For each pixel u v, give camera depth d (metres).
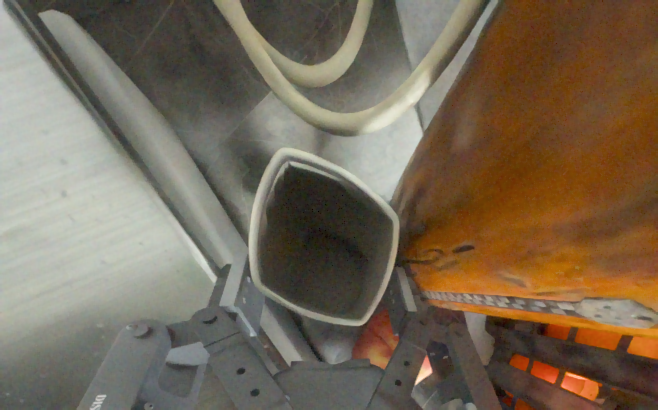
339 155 0.161
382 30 0.142
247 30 0.073
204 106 0.134
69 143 0.073
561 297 0.061
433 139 0.083
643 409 0.259
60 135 0.072
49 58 0.066
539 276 0.061
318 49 0.138
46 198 0.076
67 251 0.082
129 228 0.084
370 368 0.073
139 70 0.122
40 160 0.072
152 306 0.095
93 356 0.096
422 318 0.088
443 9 0.144
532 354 0.195
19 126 0.069
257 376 0.057
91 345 0.095
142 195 0.082
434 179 0.083
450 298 0.124
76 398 0.101
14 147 0.070
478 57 0.060
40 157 0.072
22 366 0.091
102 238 0.083
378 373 0.073
